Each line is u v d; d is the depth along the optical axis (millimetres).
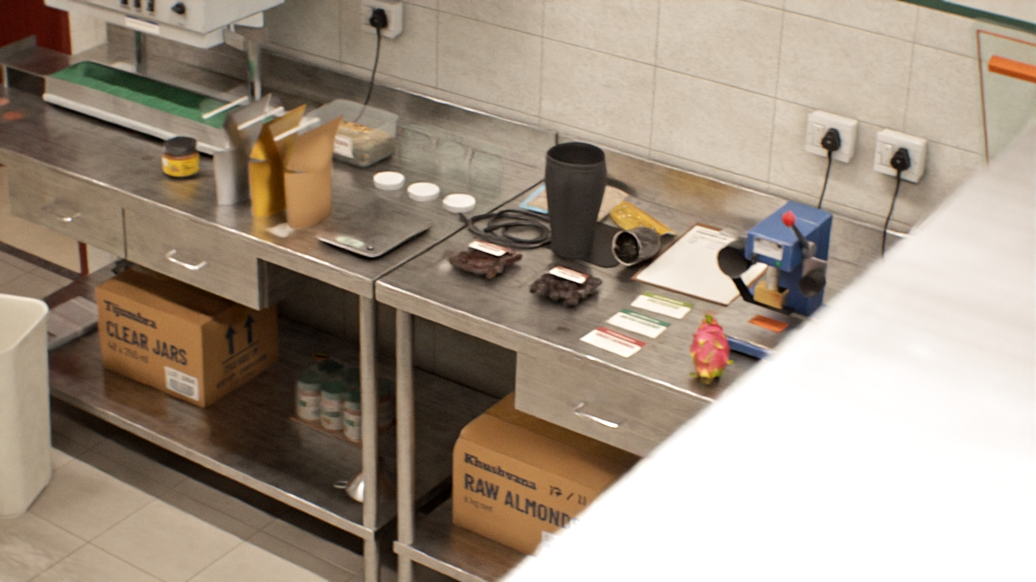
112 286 4631
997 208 845
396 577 4349
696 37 3953
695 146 4064
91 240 4300
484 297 3740
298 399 4517
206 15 4157
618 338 3602
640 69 4069
